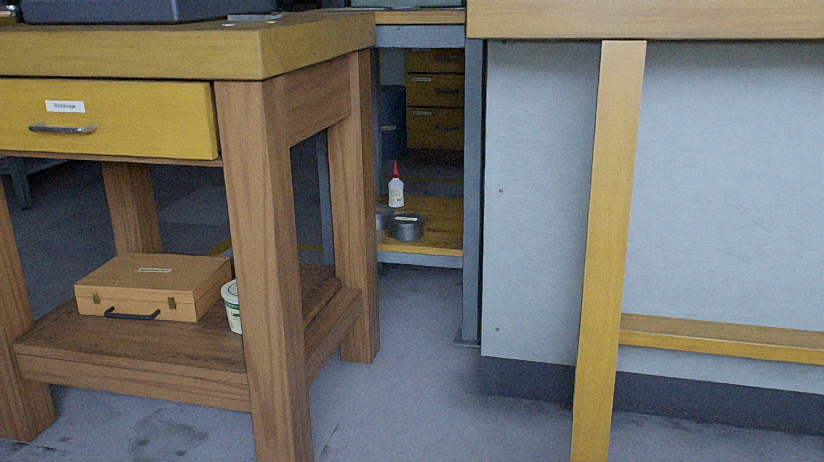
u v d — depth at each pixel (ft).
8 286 4.255
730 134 3.942
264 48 3.167
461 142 10.813
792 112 3.823
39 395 4.570
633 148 3.318
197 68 3.240
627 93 3.259
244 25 3.433
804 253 4.063
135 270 4.785
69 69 3.417
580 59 4.008
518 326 4.698
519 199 4.389
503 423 4.639
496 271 4.599
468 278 5.465
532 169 4.302
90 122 3.492
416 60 10.551
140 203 5.473
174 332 4.404
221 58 3.192
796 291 4.150
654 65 3.919
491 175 4.382
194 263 4.886
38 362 4.311
